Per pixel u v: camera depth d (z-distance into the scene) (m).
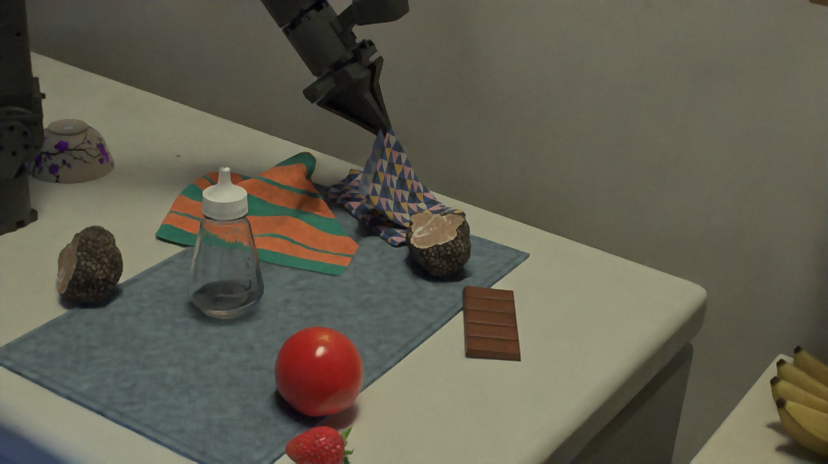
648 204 1.290
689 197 1.257
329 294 1.079
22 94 1.104
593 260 1.186
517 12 1.306
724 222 1.243
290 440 0.832
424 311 1.062
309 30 1.148
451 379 0.971
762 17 1.143
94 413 0.896
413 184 1.245
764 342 1.263
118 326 1.005
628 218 1.312
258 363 0.966
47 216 1.197
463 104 1.394
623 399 1.021
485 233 1.227
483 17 1.335
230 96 1.628
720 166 1.224
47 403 0.904
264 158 1.371
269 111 1.592
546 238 1.226
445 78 1.397
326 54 1.154
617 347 1.035
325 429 0.835
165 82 1.699
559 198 1.358
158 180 1.295
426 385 0.960
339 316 1.044
